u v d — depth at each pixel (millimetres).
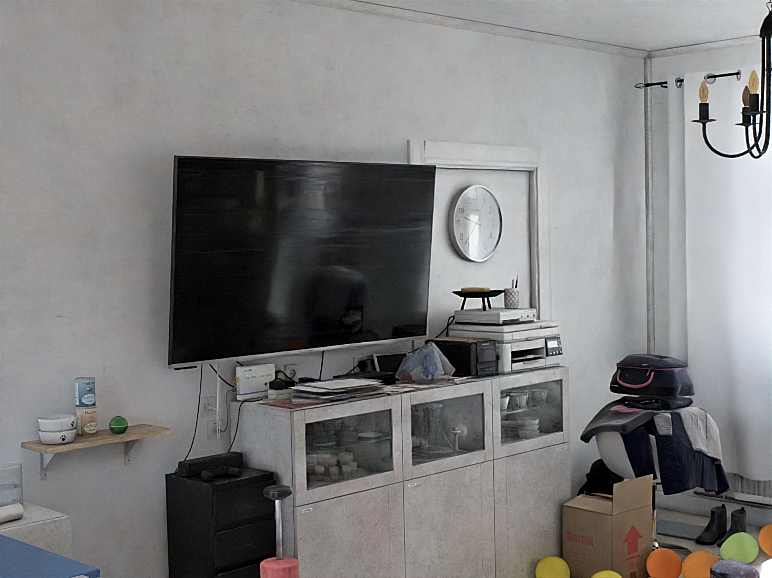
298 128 5053
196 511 4425
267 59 4923
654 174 6996
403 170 5227
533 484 5571
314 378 5149
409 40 5531
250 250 4668
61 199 4256
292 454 4514
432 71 5649
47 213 4217
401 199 5242
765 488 6445
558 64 6363
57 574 2792
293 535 4535
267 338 4791
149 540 4556
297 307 4885
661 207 6974
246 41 4842
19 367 4153
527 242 6259
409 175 5258
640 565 5618
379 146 5405
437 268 5756
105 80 4375
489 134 5962
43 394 4221
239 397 4765
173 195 4384
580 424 6579
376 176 5112
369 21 5342
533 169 6226
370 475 4801
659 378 5858
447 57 5724
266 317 4772
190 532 4462
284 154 5000
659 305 7021
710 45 6661
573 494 6545
